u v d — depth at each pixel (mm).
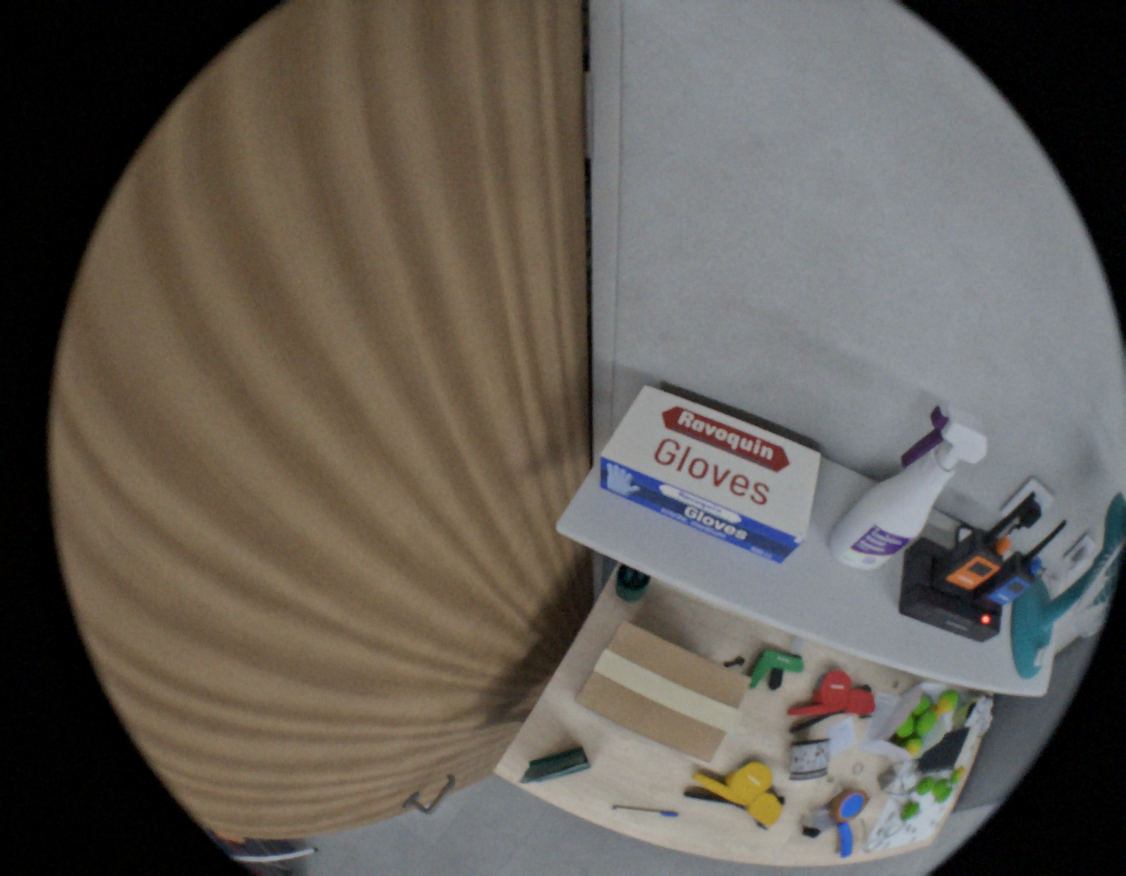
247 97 62
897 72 116
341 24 70
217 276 113
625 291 453
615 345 525
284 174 118
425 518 358
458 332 304
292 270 155
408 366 269
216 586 157
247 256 125
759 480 377
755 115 235
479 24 143
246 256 124
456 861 953
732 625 894
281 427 187
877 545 326
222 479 154
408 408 286
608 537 410
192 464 132
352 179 158
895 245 251
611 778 672
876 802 501
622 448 404
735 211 318
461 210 245
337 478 243
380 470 281
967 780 381
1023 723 283
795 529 342
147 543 102
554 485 637
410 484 321
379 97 135
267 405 173
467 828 1092
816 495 435
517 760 698
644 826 588
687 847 539
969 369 275
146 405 94
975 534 255
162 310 88
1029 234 126
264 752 191
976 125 93
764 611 354
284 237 140
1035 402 224
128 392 80
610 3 181
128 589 82
